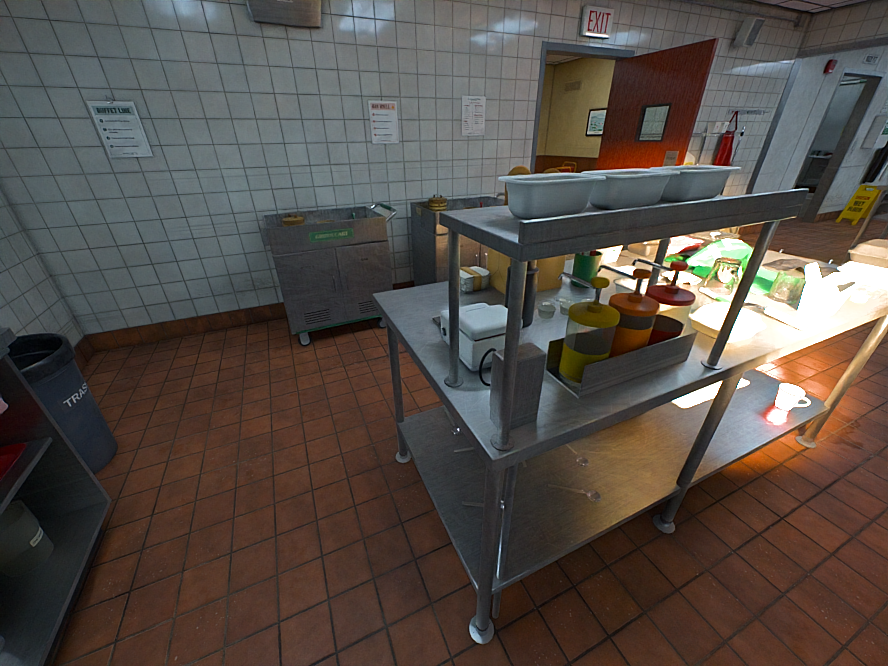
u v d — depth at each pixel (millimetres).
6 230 2092
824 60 4553
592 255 1378
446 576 1281
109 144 2218
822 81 4713
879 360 2456
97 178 2275
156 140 2311
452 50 2781
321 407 2099
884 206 6748
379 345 2722
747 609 1181
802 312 1185
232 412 2071
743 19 3770
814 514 1471
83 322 2573
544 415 765
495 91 3050
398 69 2689
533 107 3249
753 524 1437
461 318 904
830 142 8822
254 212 2711
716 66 3894
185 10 2115
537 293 1361
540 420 752
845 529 1414
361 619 1170
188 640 1126
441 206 2983
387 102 2750
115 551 1375
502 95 3089
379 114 2763
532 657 1079
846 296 1129
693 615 1168
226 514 1505
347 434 1905
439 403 2117
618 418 787
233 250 2764
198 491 1606
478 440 707
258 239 2802
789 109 4687
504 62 2977
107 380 2366
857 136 5619
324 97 2577
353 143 2781
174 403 2149
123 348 2731
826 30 4058
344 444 1842
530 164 3488
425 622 1160
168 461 1759
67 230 2324
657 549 1355
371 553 1356
